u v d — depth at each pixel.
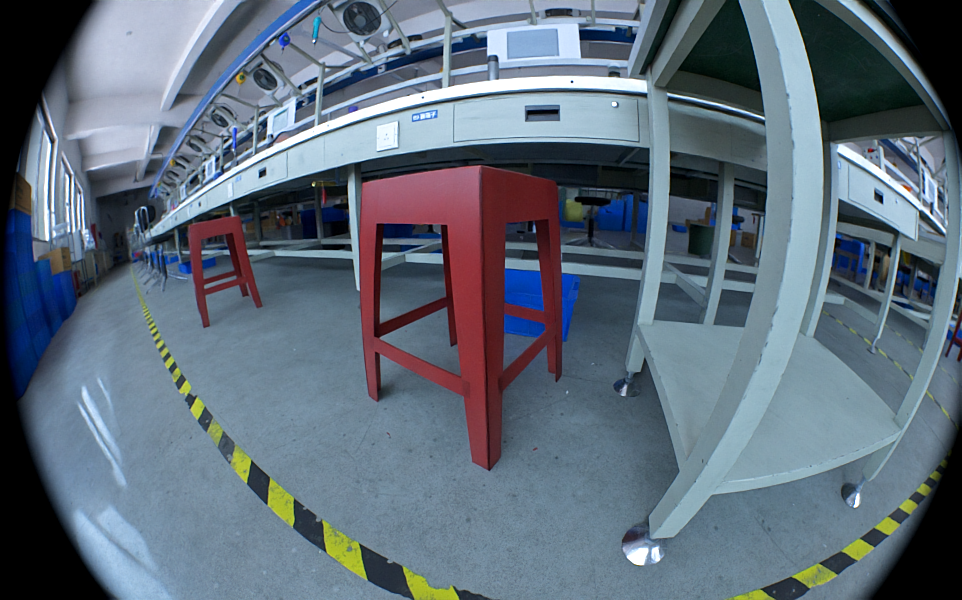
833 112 0.190
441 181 0.355
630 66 0.416
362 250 0.486
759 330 0.141
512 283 1.157
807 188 0.094
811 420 0.184
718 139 0.494
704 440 0.187
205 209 1.343
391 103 0.707
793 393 0.247
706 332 0.482
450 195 0.350
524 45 1.336
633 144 0.578
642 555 0.221
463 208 0.343
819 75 0.138
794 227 0.106
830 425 0.156
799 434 0.176
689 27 0.189
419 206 0.385
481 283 0.348
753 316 0.151
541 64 1.350
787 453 0.162
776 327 0.126
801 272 0.110
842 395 0.187
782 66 0.073
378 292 0.552
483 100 0.656
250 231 8.579
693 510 0.186
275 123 2.094
